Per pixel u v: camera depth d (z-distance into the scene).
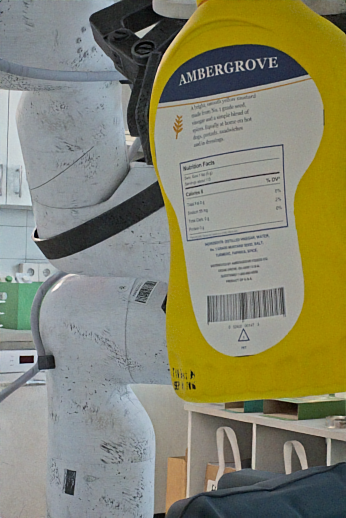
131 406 1.036
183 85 0.474
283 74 0.449
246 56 0.455
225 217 0.459
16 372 4.874
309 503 2.116
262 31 0.452
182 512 1.897
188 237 0.473
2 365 4.819
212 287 0.463
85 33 0.832
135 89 0.522
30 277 5.515
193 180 0.471
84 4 0.827
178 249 0.476
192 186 0.471
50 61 0.828
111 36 0.548
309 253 0.441
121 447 1.011
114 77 0.871
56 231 0.962
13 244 5.505
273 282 0.446
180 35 0.473
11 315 5.101
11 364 4.843
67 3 0.819
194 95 0.470
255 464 4.633
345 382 0.434
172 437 5.311
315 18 0.457
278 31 0.449
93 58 0.852
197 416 4.993
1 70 0.774
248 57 0.454
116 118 0.934
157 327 0.993
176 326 0.479
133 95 0.519
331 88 0.443
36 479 4.920
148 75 0.514
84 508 1.007
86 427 1.008
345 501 2.198
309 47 0.445
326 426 4.362
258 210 0.451
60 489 1.018
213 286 0.463
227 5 0.460
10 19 0.819
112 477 1.008
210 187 0.465
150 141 0.494
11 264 5.500
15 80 0.844
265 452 4.662
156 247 0.940
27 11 0.816
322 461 4.838
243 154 0.455
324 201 0.441
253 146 0.453
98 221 0.941
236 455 4.793
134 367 1.010
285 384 0.441
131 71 0.542
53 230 0.963
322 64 0.444
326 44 0.446
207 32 0.464
